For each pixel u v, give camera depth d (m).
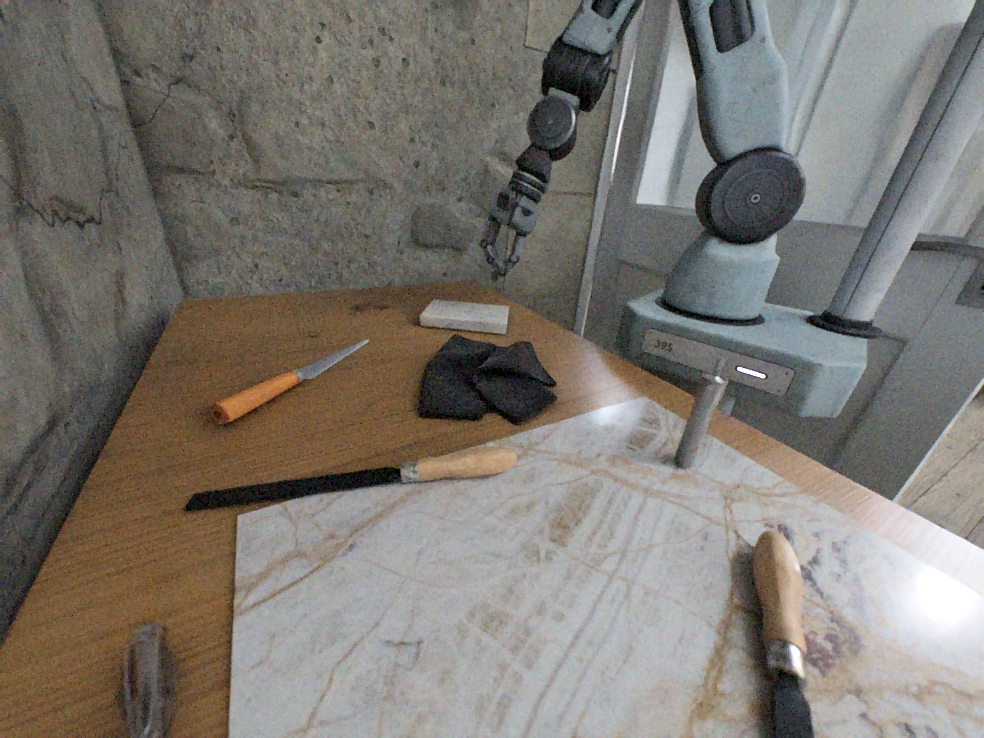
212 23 0.736
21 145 0.364
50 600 0.223
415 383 0.481
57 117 0.445
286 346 0.555
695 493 0.333
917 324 0.730
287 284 0.988
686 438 0.351
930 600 0.256
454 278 1.211
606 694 0.197
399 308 0.743
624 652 0.215
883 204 0.507
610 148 1.272
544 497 0.318
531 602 0.238
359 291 0.830
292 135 0.866
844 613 0.244
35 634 0.207
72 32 0.534
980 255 0.612
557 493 0.323
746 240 0.529
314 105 0.862
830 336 0.540
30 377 0.315
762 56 0.461
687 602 0.244
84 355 0.405
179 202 0.821
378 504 0.300
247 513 0.284
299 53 0.814
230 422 0.386
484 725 0.183
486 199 1.153
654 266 1.236
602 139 1.256
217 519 0.281
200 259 0.880
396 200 1.031
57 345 0.361
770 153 0.483
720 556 0.277
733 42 0.473
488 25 0.962
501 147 1.108
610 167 1.307
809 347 0.494
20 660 0.196
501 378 0.488
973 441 1.993
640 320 0.584
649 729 0.185
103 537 0.262
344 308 0.722
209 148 0.808
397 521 0.286
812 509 0.324
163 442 0.353
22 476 0.286
